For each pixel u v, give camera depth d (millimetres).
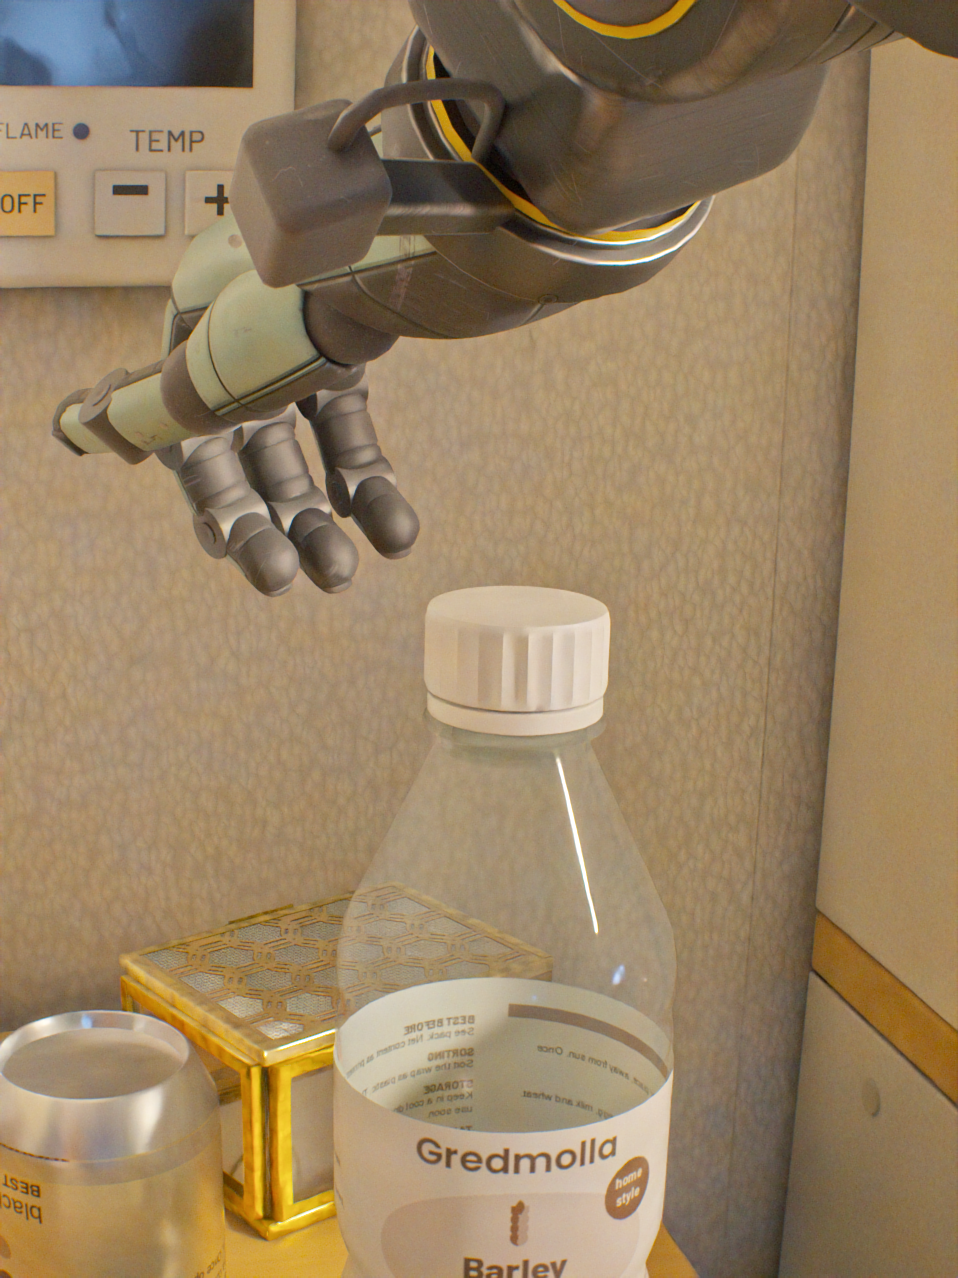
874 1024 635
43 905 613
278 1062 478
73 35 530
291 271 264
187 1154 361
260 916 562
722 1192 718
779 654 665
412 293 348
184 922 628
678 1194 712
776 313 632
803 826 685
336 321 367
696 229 336
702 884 680
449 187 296
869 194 613
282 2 544
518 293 337
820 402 645
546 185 298
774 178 620
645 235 325
